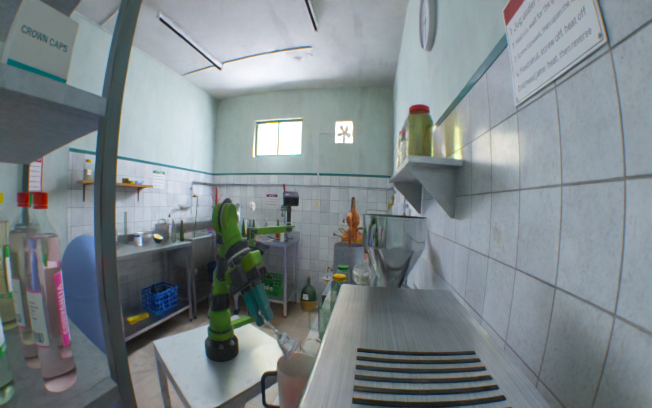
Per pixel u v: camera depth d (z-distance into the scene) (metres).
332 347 0.332
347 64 2.958
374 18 2.055
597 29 0.151
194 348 0.982
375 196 3.539
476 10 0.585
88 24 1.415
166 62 2.618
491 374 0.235
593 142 0.203
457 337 0.338
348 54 2.729
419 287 1.475
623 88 0.128
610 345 0.146
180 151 3.223
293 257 3.822
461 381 0.235
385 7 1.885
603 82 0.165
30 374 0.186
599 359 0.161
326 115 3.674
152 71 2.483
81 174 1.633
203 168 3.823
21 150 0.327
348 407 0.218
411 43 1.786
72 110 0.232
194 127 3.502
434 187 0.895
